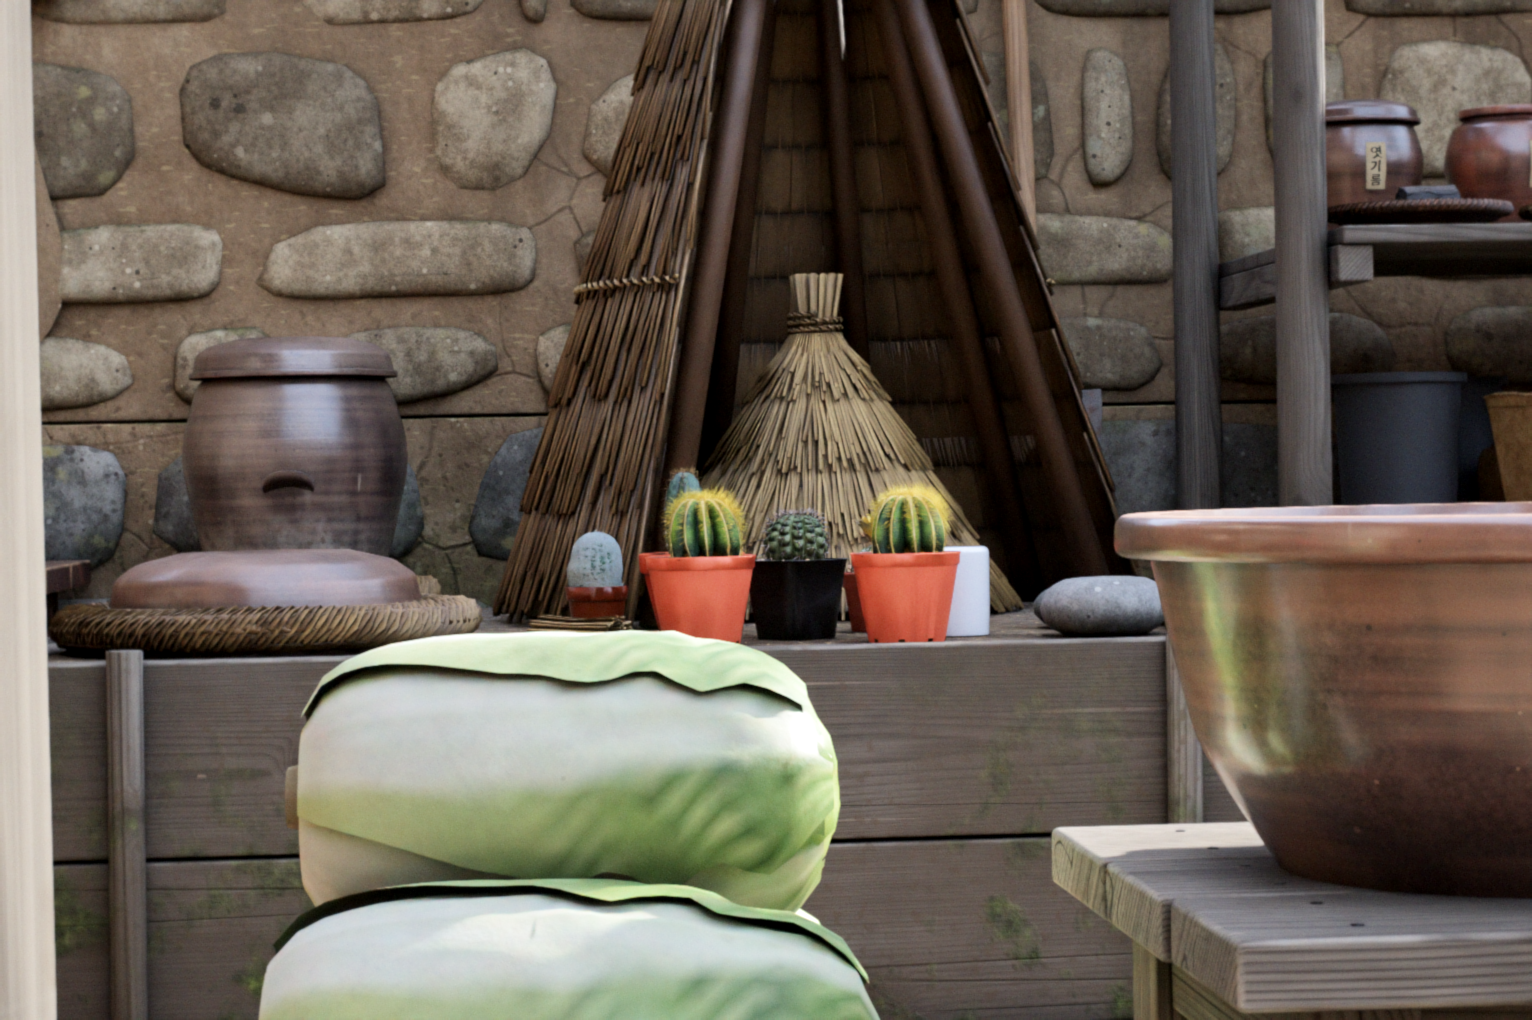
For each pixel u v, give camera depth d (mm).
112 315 4153
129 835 2930
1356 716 1464
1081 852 1709
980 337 3875
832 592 3178
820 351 3697
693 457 3504
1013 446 3940
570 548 3520
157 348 4158
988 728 3017
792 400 3665
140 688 2940
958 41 3751
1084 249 4235
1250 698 1515
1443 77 4267
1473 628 1425
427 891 1602
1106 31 4248
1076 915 3026
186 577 3074
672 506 3113
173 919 2961
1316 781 1496
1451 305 4289
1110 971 3029
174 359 4160
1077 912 3026
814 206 3967
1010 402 3921
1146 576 4247
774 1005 1507
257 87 4147
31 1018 280
